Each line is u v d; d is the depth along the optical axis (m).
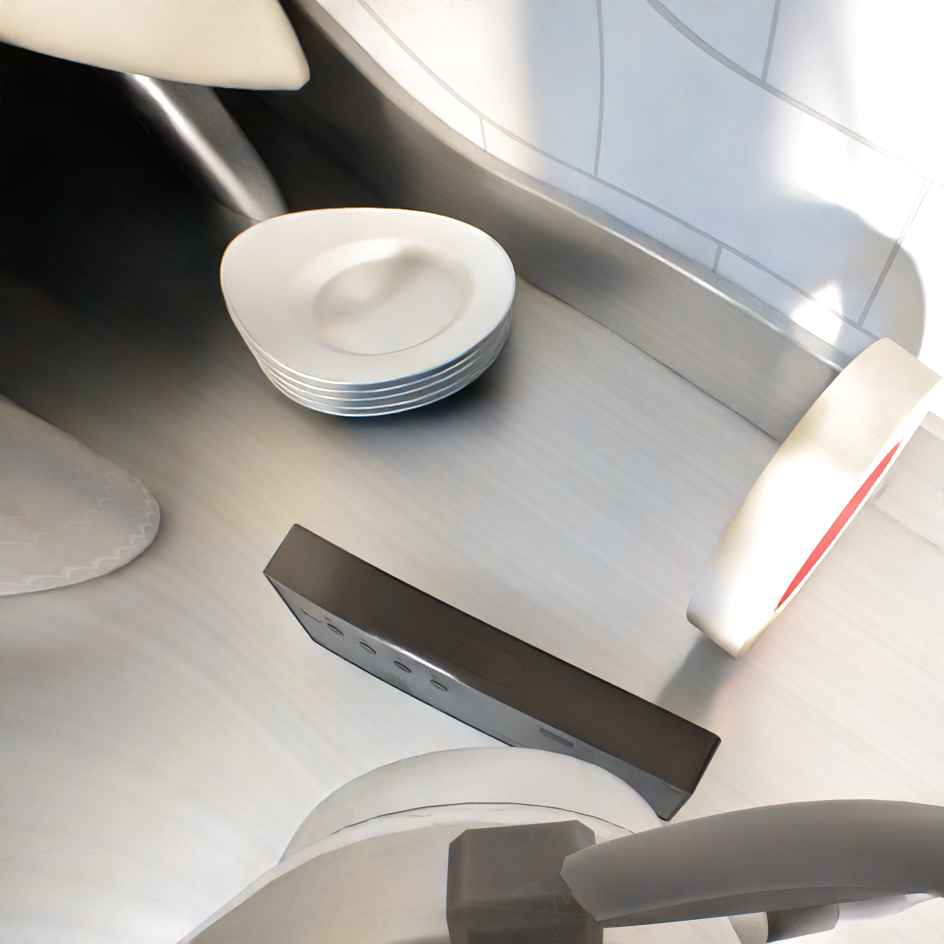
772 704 0.279
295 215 0.290
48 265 0.286
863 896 0.065
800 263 0.275
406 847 0.063
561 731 0.195
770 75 0.218
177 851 0.203
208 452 0.265
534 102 0.275
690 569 0.298
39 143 0.310
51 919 0.195
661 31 0.228
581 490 0.302
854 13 0.196
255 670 0.232
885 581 0.322
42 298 0.279
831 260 0.266
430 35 0.285
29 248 0.287
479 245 0.311
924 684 0.302
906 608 0.318
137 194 0.313
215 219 0.320
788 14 0.205
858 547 0.327
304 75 0.302
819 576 0.314
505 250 0.342
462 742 0.243
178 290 0.297
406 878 0.058
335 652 0.241
